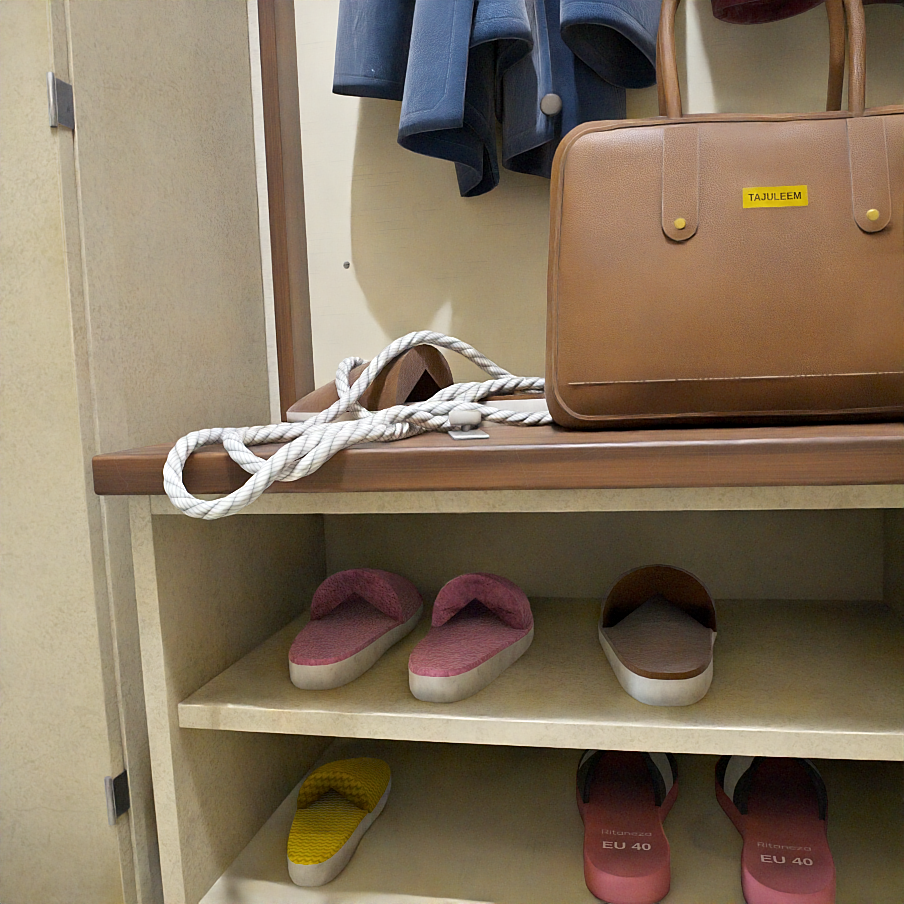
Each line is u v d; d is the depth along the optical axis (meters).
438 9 0.691
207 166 0.825
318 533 0.928
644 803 0.743
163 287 0.745
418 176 0.883
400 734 0.604
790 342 0.542
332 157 0.900
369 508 0.580
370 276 0.904
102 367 0.658
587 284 0.571
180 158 0.776
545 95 0.701
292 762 0.845
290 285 0.869
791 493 0.521
